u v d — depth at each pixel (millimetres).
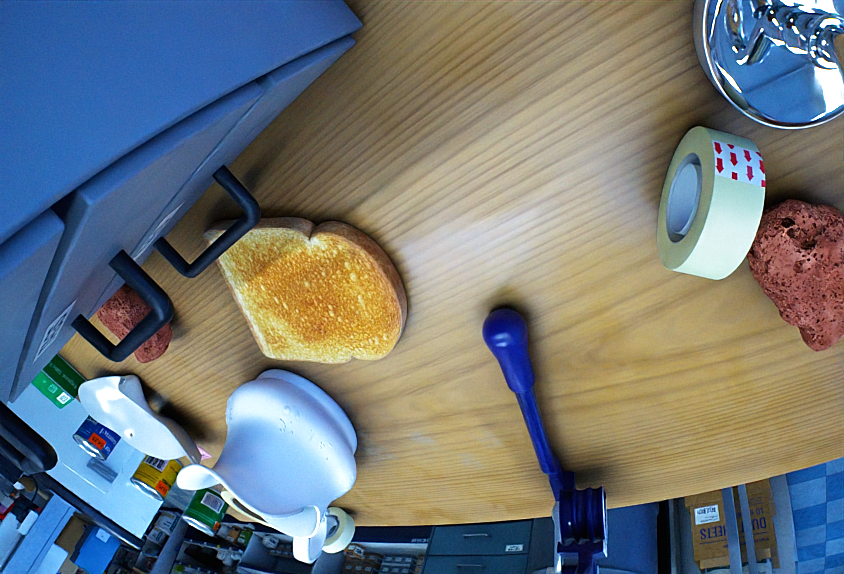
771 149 153
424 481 411
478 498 408
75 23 70
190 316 339
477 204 211
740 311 206
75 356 484
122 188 78
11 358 107
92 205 70
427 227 227
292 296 270
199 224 269
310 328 285
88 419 546
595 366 257
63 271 89
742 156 126
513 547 1916
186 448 447
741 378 233
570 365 262
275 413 309
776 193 164
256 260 258
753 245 158
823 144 144
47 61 63
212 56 97
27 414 1171
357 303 258
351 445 374
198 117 95
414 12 162
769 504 1126
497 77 171
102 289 195
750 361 223
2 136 54
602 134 174
